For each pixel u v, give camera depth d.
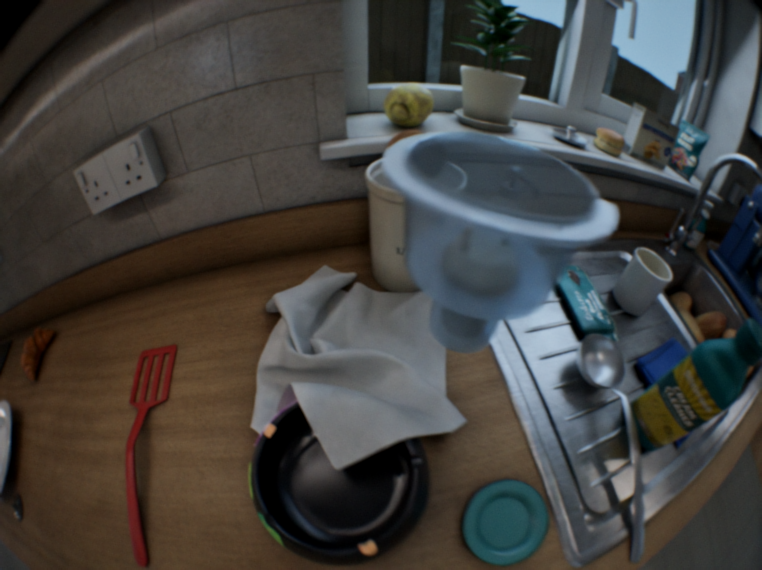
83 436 0.246
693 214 0.447
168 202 0.346
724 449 0.242
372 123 0.413
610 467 0.268
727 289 0.492
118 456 0.244
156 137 0.263
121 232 0.345
